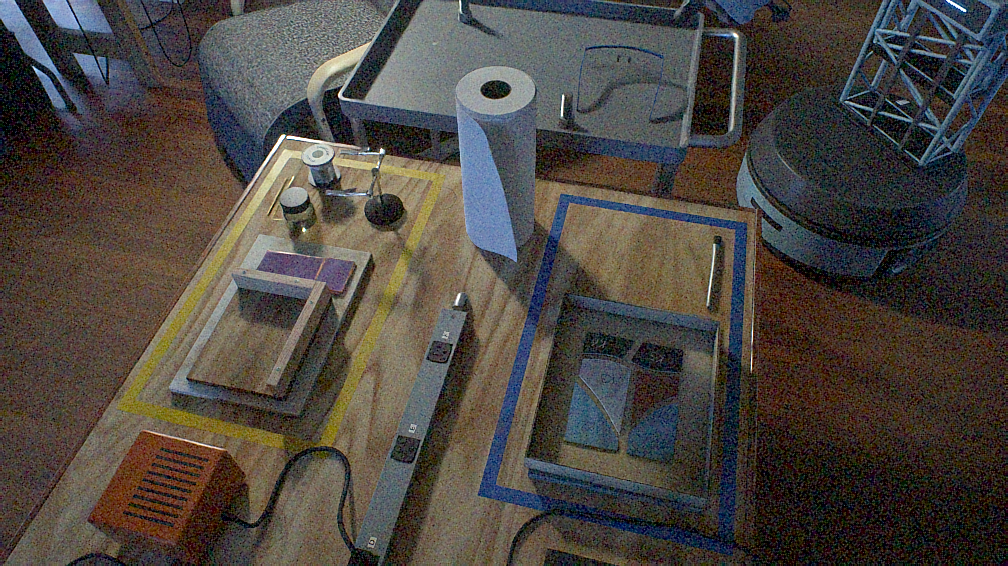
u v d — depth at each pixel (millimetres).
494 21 1511
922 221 1863
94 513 802
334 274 1099
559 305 1075
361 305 1083
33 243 2232
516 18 1517
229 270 1132
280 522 876
